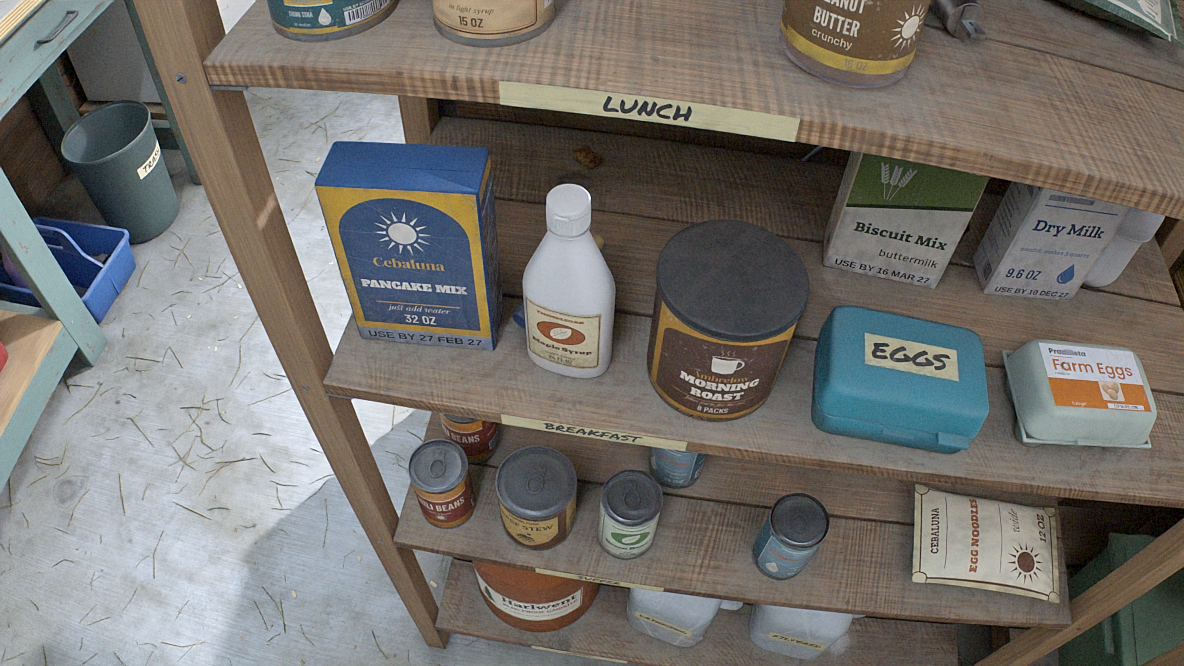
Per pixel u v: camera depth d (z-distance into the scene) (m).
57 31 1.465
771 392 0.746
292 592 1.542
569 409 0.732
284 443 1.759
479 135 0.968
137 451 1.728
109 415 1.785
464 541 1.047
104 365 1.875
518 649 1.493
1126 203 0.420
